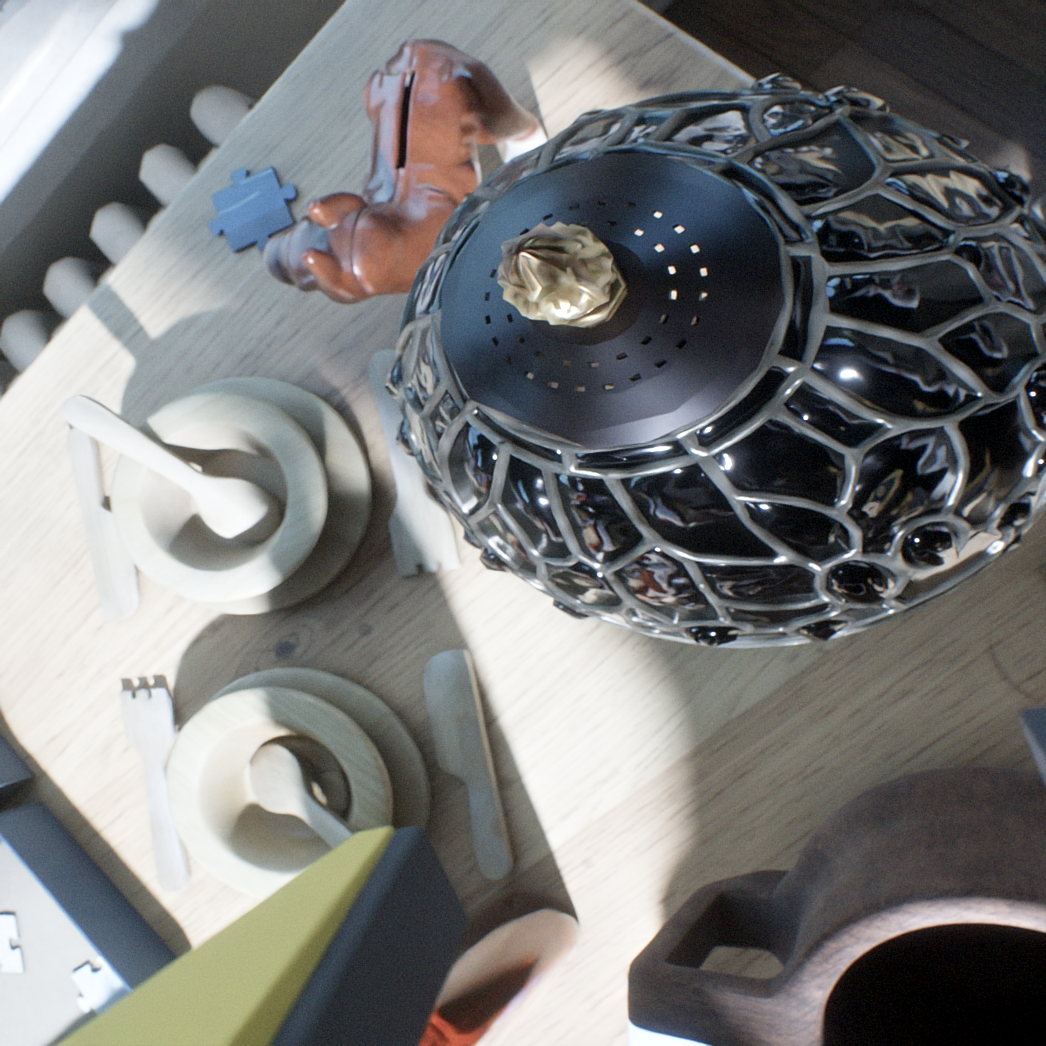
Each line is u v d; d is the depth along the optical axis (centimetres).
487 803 52.9
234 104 82.7
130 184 97.6
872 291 18.7
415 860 7.2
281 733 56.2
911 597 26.2
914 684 45.9
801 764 47.8
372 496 55.8
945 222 19.9
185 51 89.0
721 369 17.8
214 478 56.1
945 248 19.8
